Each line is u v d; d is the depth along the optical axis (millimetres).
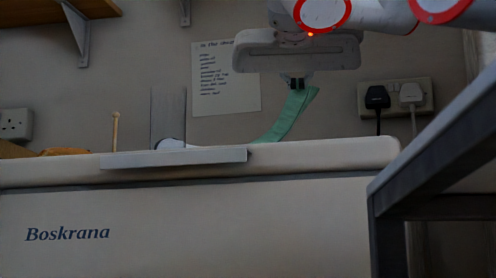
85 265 1108
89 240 1118
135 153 1139
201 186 1105
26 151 1362
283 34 1292
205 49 1823
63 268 1114
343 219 1045
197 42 1833
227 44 1814
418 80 1645
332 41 1263
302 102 1313
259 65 1299
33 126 1864
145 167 1127
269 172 1089
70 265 1113
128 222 1113
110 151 1799
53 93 1881
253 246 1062
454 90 1660
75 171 1150
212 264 1067
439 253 1565
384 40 1730
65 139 1835
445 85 1667
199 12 1857
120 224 1115
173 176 1118
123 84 1845
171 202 1108
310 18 1093
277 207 1070
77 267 1110
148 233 1101
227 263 1063
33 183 1164
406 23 1139
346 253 1030
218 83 1789
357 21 1121
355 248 1030
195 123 1772
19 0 1801
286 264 1044
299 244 1048
